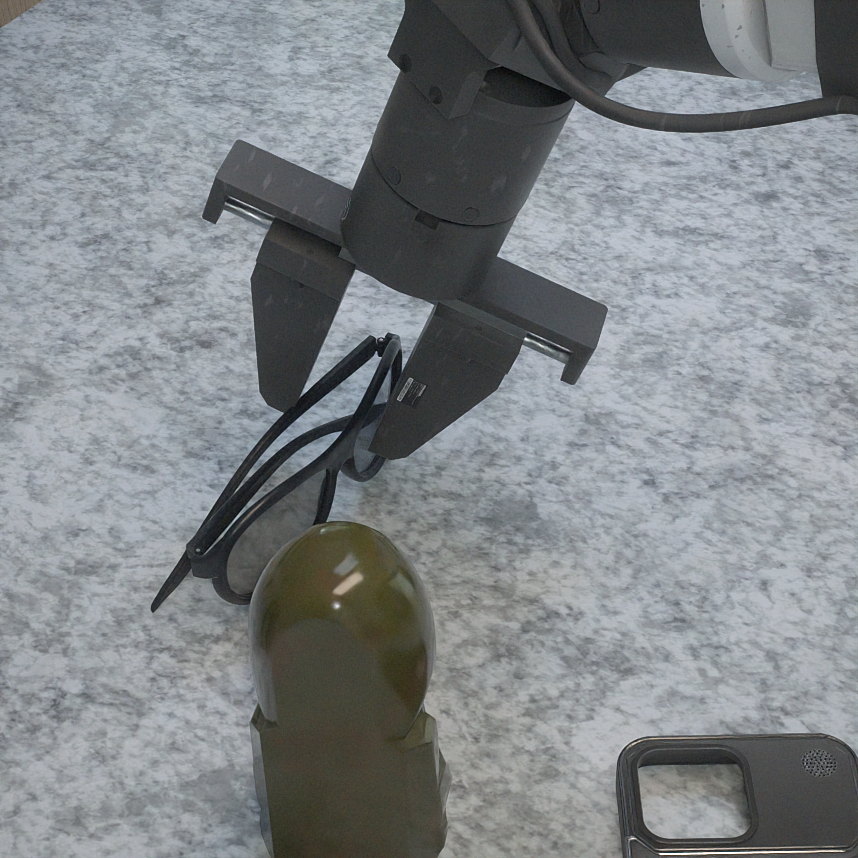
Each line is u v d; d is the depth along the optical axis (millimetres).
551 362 838
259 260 708
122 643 720
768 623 721
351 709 582
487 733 684
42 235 917
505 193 658
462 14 592
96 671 710
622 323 858
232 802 664
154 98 1007
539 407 816
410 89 644
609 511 768
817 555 747
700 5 545
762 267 887
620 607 728
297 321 731
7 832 656
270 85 1014
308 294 721
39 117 995
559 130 652
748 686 698
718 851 630
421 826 622
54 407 822
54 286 887
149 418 816
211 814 660
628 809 644
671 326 855
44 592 741
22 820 660
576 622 723
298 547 574
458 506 772
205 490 782
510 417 812
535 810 658
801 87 1002
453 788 666
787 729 683
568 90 550
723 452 793
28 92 1014
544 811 658
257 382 832
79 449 802
